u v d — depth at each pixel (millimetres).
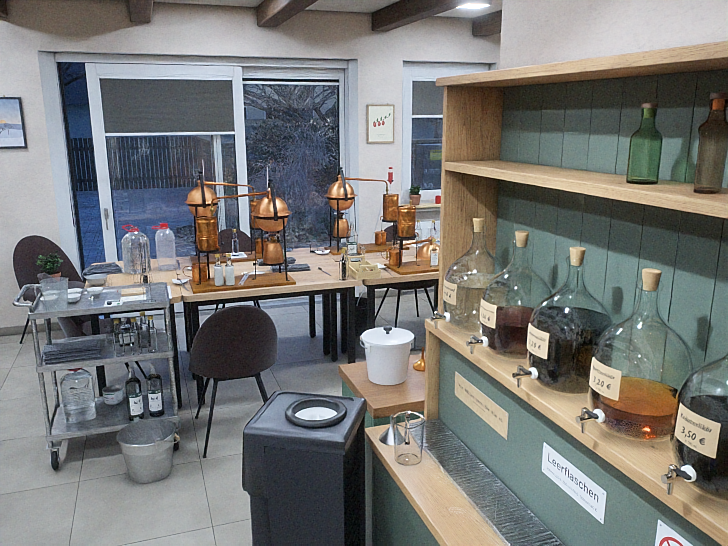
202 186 4529
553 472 1491
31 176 5166
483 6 5252
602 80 1494
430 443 1946
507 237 1946
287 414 1831
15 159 5100
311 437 1736
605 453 1243
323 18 5634
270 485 1795
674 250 1332
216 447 3548
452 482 1736
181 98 5549
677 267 1328
